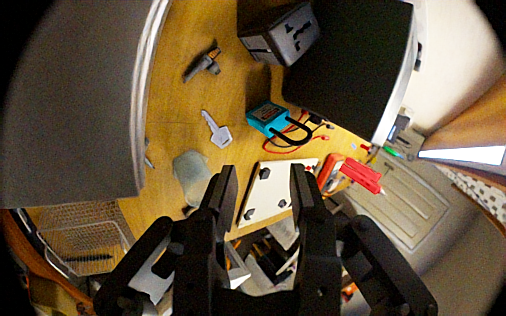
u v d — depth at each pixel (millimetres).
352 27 121
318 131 339
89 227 125
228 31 125
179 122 155
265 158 280
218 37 124
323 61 161
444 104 256
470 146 122
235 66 155
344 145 496
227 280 59
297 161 331
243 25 128
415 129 820
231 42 135
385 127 154
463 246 596
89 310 247
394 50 95
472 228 571
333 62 152
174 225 61
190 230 57
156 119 136
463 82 112
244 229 389
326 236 53
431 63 166
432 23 74
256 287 2867
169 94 131
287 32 109
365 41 116
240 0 106
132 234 173
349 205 2009
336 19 132
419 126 682
